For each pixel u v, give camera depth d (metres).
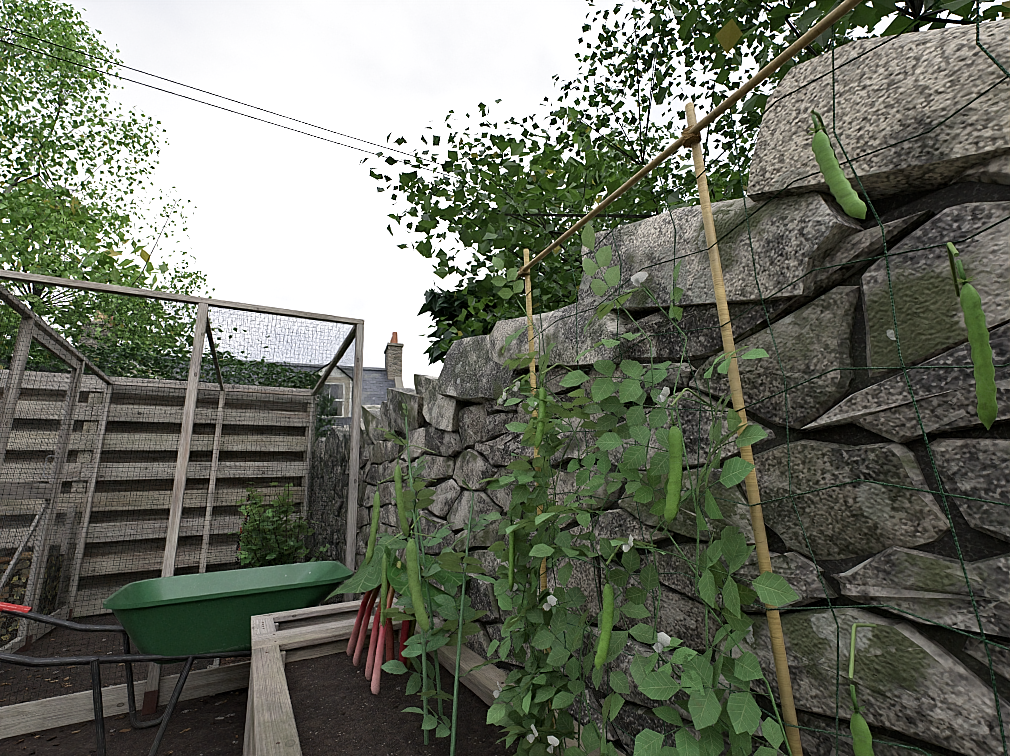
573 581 0.925
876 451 0.493
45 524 3.067
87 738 1.824
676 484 0.403
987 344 0.241
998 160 0.434
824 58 0.555
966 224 0.445
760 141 0.602
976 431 0.439
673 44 3.602
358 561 2.639
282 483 4.772
